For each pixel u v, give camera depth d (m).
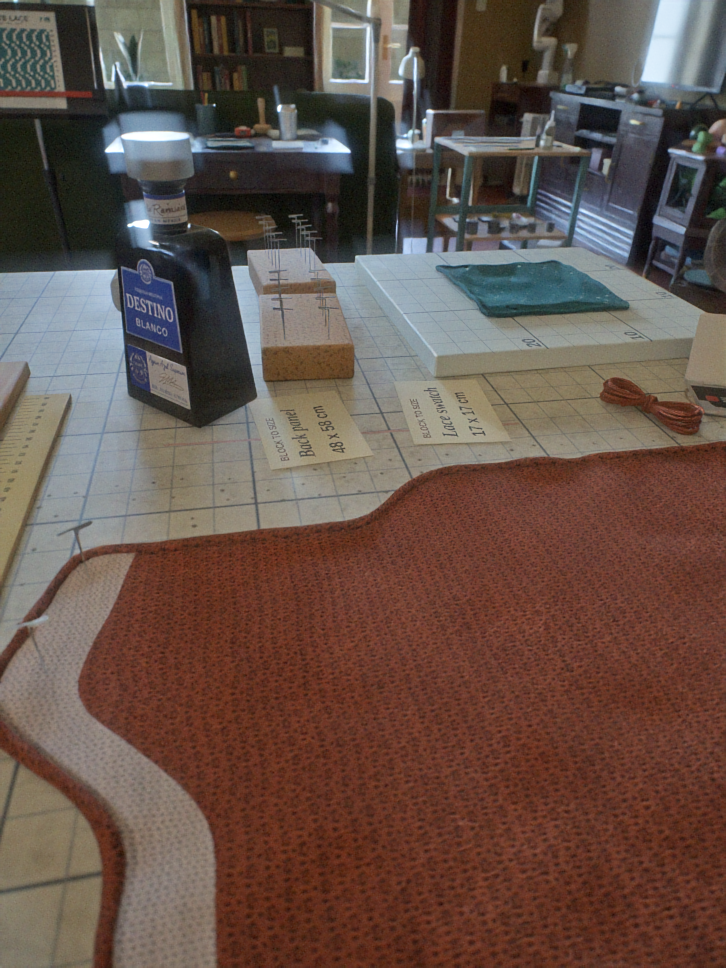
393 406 0.491
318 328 0.538
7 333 0.588
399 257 0.757
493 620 0.305
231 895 0.203
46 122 2.450
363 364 0.553
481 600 0.314
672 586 0.327
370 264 0.730
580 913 0.202
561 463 0.420
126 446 0.433
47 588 0.311
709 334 0.526
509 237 2.273
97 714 0.257
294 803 0.229
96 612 0.301
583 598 0.319
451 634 0.295
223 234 2.106
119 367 0.535
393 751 0.247
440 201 3.468
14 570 0.331
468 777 0.239
